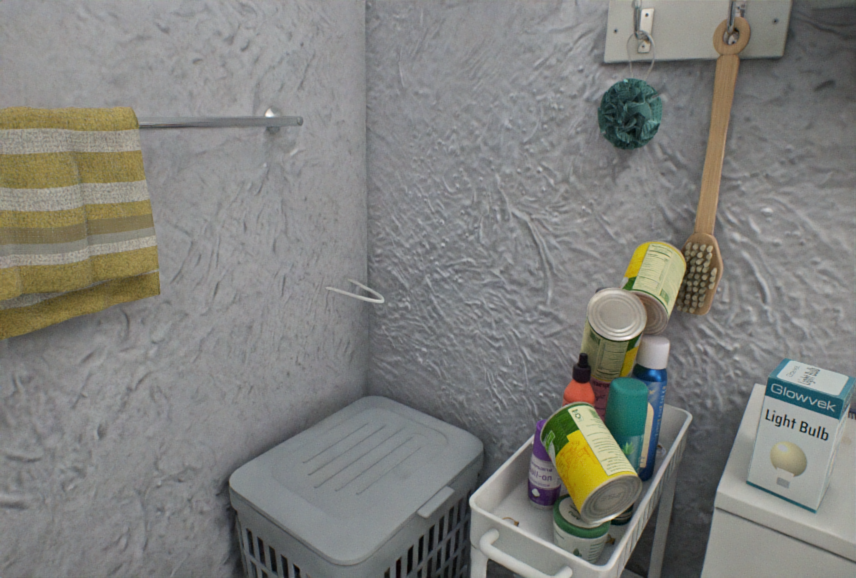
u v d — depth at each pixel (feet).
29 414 2.485
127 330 2.787
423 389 4.095
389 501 3.062
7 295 2.058
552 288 3.281
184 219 2.931
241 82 3.056
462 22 3.275
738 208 2.594
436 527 3.356
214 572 3.516
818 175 2.379
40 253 2.149
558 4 2.908
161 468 3.080
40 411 2.521
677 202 2.755
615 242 2.991
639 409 2.154
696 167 2.668
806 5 2.283
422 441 3.636
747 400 2.745
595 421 2.113
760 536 1.824
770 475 1.855
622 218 2.941
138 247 2.458
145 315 2.850
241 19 2.985
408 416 3.908
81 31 2.380
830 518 1.760
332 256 3.875
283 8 3.186
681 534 3.102
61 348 2.547
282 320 3.610
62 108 2.168
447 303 3.789
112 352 2.744
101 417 2.756
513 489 2.490
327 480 3.234
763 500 1.839
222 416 3.357
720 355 2.780
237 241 3.224
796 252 2.488
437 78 3.463
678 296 2.746
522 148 3.210
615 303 2.399
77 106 2.421
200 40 2.821
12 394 2.416
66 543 2.722
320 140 3.596
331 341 4.021
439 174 3.607
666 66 2.656
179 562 3.287
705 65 2.554
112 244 2.368
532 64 3.066
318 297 3.836
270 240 3.416
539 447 2.326
